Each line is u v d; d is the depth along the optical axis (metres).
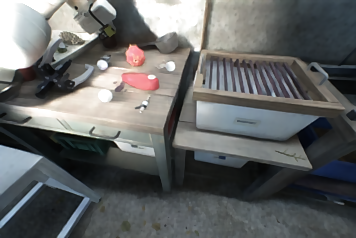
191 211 0.982
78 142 0.976
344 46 0.757
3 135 1.230
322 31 0.728
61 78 0.522
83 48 0.792
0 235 0.915
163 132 0.465
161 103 0.530
